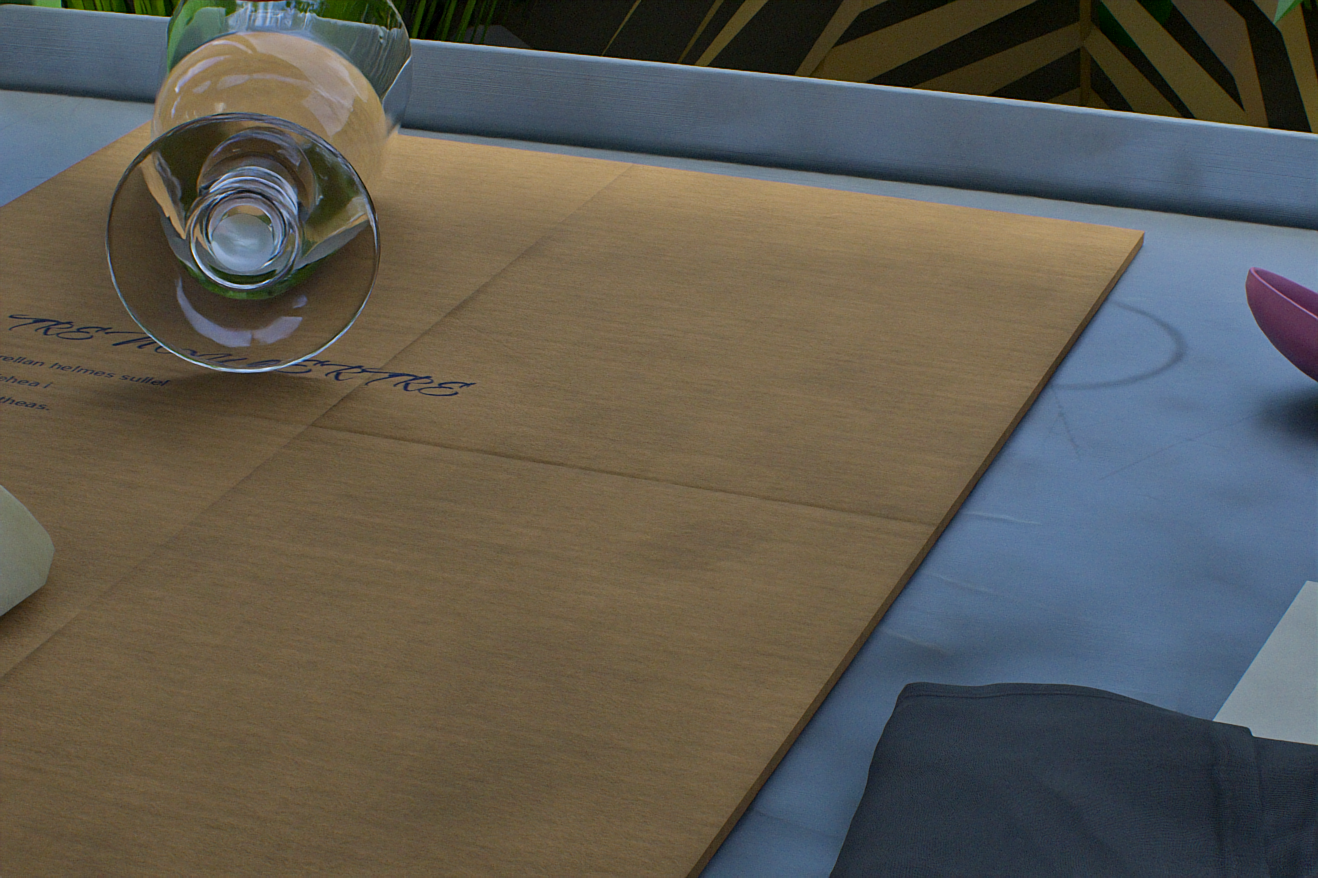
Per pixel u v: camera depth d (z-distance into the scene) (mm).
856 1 4377
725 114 933
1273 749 563
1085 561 684
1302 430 753
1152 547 691
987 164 915
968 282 831
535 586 659
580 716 607
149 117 968
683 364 775
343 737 597
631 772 587
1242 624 656
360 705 609
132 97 984
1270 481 725
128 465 713
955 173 917
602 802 576
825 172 925
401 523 687
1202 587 672
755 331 796
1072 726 576
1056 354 785
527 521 689
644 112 940
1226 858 532
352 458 719
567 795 578
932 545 688
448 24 4419
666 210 880
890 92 916
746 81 927
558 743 597
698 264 840
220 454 719
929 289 826
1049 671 636
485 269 834
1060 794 547
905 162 921
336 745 594
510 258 842
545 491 704
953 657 641
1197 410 764
